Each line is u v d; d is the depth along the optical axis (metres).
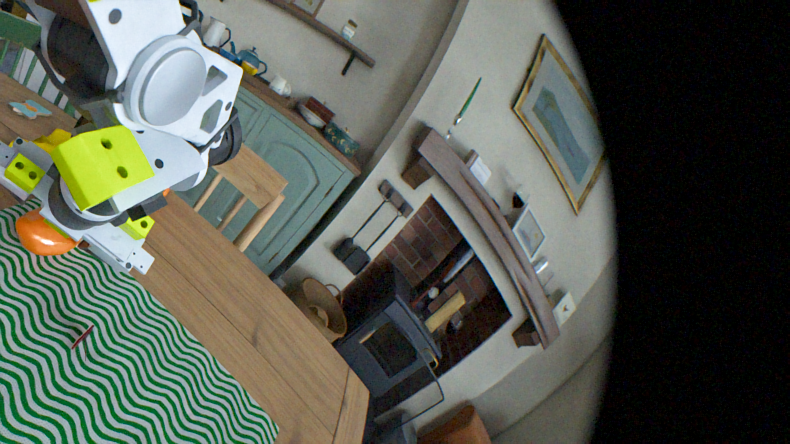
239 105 1.361
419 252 1.134
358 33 0.995
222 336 0.422
